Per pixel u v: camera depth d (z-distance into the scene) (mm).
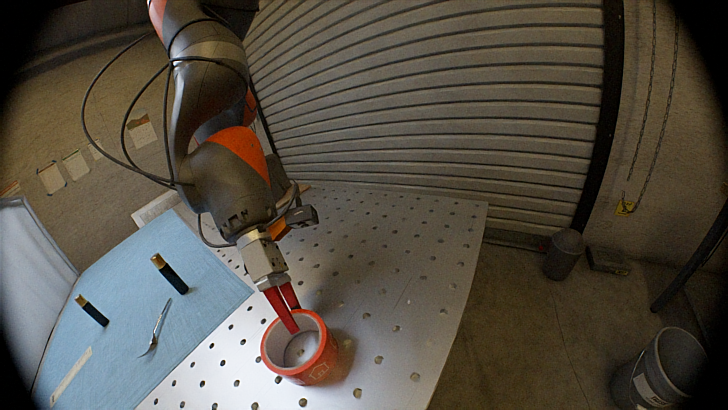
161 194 1910
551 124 731
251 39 1334
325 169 1778
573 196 820
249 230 271
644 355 275
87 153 1132
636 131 497
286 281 303
